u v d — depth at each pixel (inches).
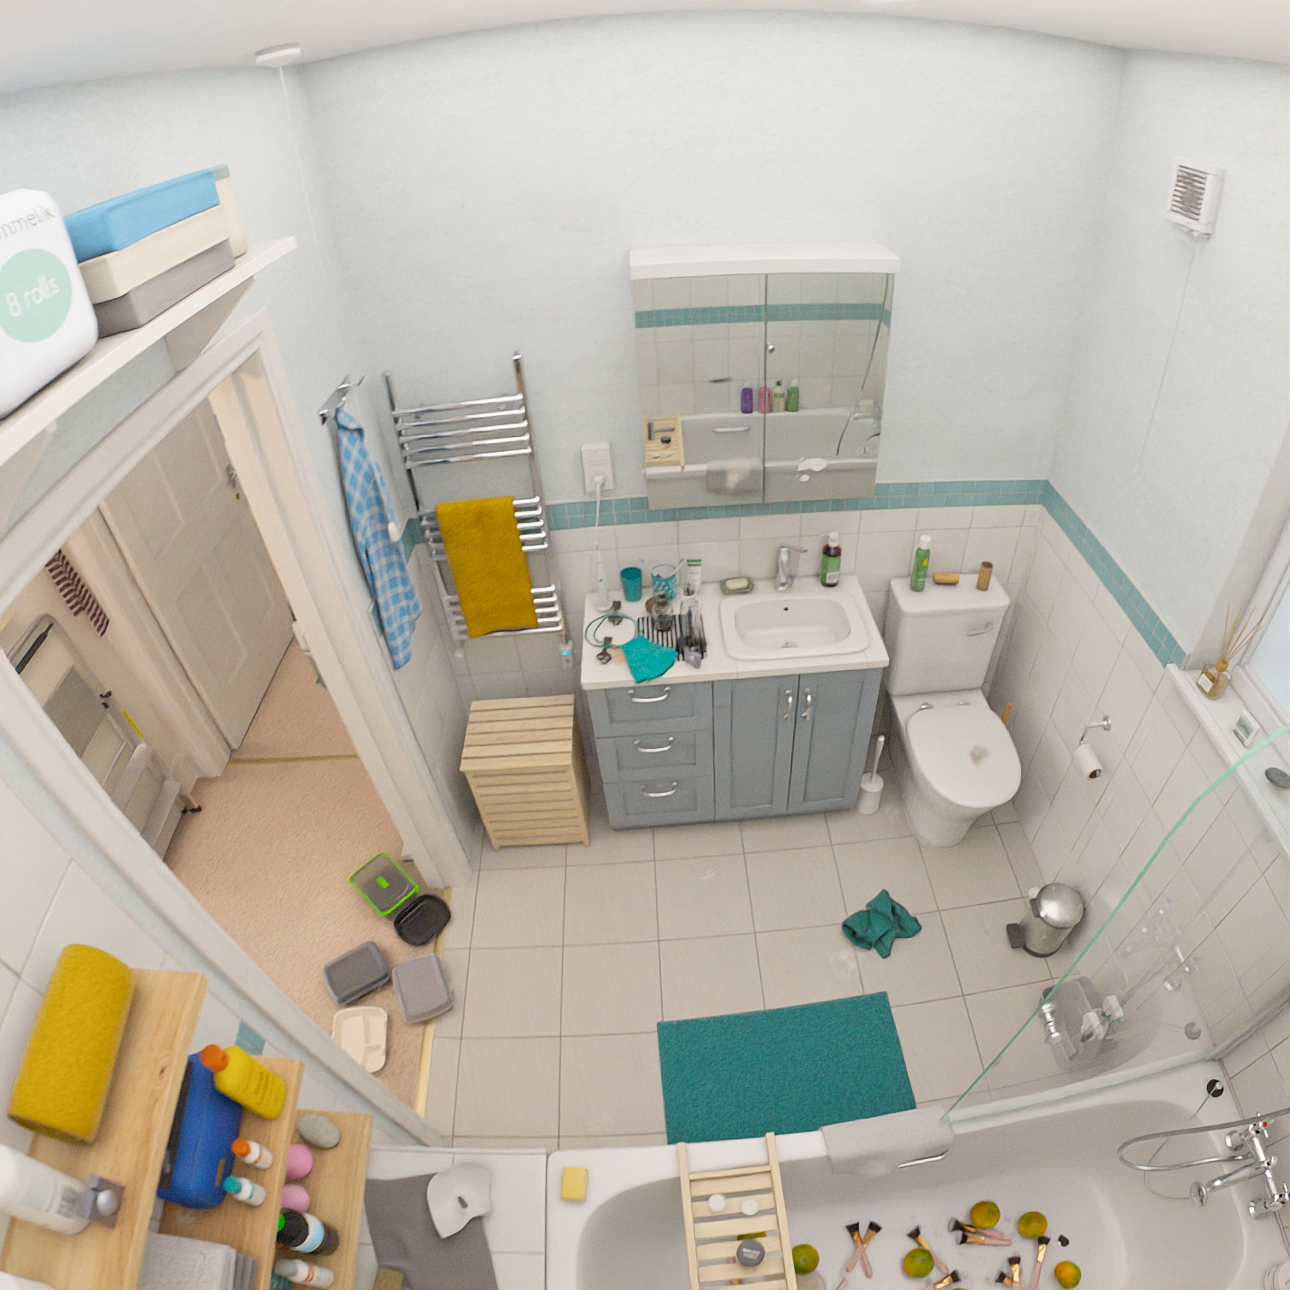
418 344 78.53
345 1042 88.21
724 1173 57.35
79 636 95.04
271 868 109.02
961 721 102.08
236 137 47.82
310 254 63.69
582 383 83.37
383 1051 87.58
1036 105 63.35
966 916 98.93
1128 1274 56.48
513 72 60.52
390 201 67.75
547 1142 79.25
